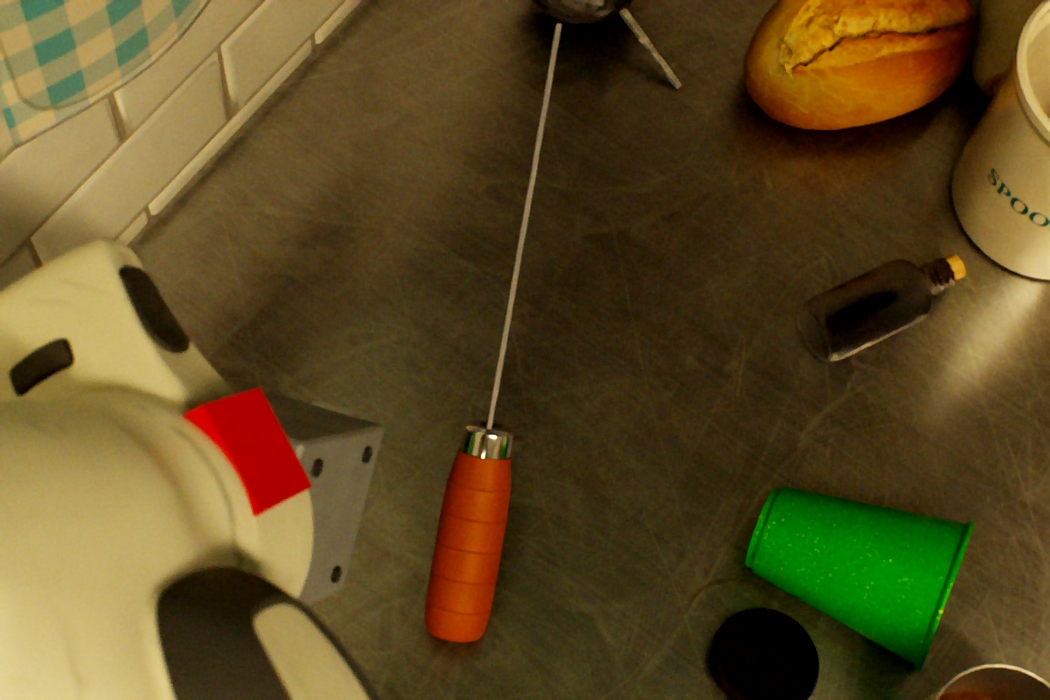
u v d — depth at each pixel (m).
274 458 0.497
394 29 1.071
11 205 0.859
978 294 1.023
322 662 0.420
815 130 1.061
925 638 0.871
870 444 0.980
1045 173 0.932
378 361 0.981
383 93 1.052
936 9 1.017
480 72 1.062
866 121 1.029
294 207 1.017
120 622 0.380
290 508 0.497
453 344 0.988
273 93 1.047
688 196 1.037
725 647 0.913
